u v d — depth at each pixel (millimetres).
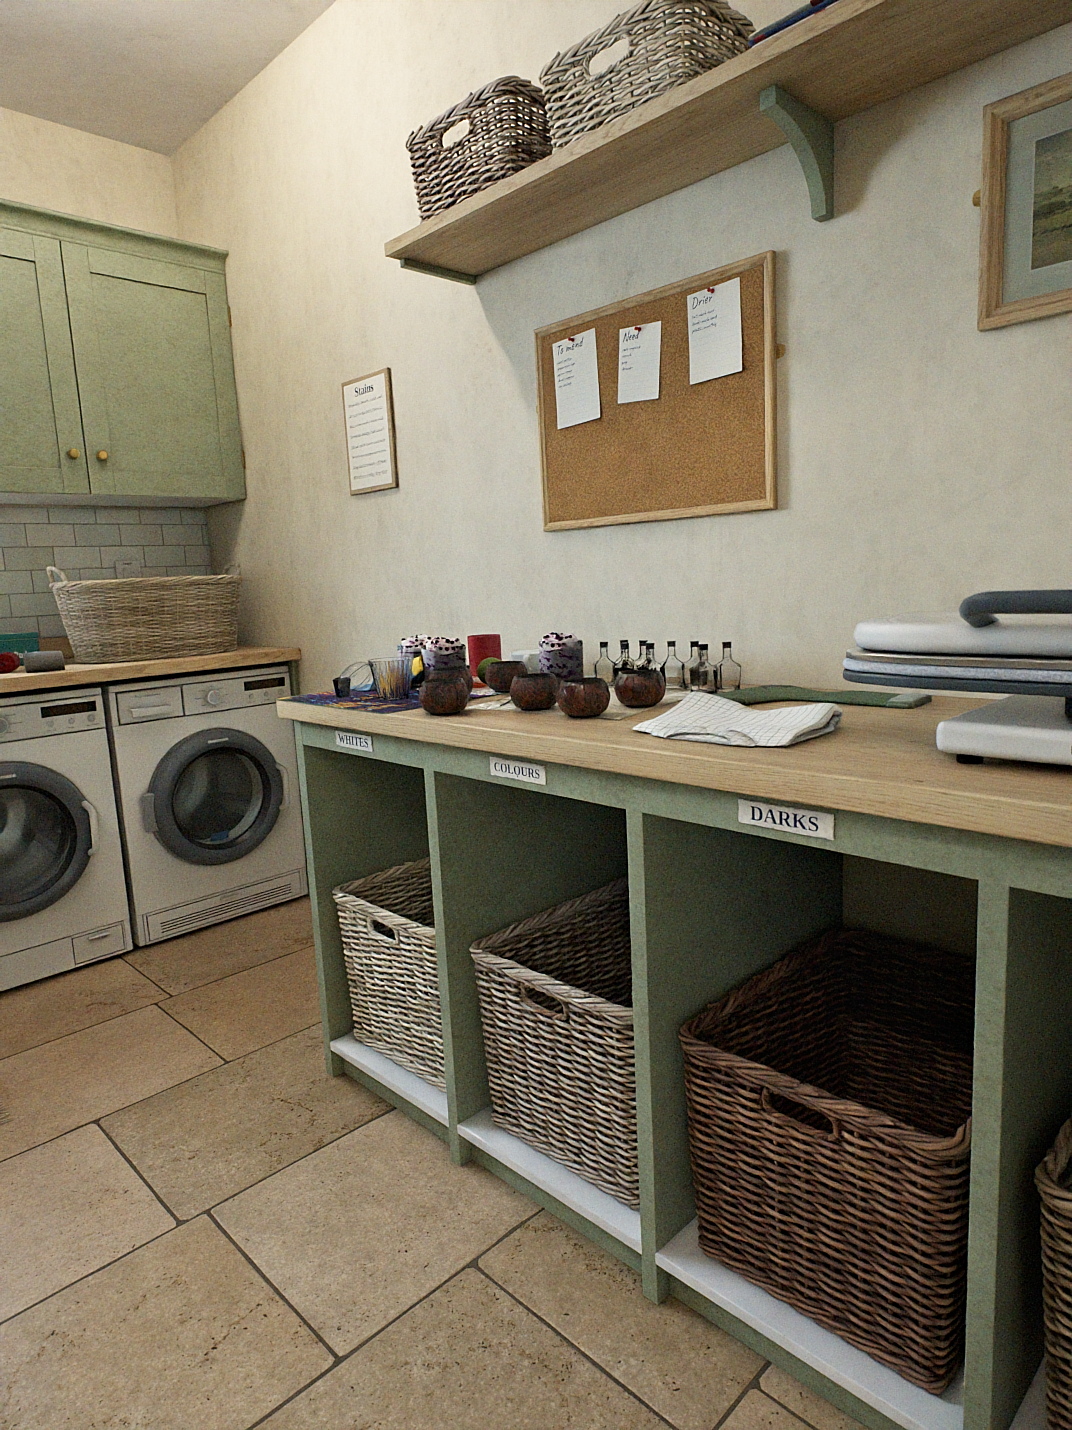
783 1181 1184
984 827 868
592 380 1927
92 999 2460
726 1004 1362
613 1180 1440
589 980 1843
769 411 1631
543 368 2028
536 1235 1498
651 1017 1276
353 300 2533
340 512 2735
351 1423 1178
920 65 1327
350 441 2619
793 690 1563
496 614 2281
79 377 2734
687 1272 1290
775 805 1066
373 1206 1587
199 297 2982
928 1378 1079
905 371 1466
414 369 2380
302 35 2530
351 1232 1526
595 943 1849
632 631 1964
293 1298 1390
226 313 3043
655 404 1820
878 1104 1588
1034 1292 1071
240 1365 1274
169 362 2929
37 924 2555
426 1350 1284
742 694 1519
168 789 2747
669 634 1892
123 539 3184
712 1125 1258
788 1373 1217
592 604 2038
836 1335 1172
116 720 2671
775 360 1623
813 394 1585
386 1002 1866
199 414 3012
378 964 1864
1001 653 950
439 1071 1763
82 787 2614
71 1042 2227
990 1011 918
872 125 1448
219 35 2522
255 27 2494
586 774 1292
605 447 1930
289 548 2989
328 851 1954
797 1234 1264
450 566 2388
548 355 2012
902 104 1411
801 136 1430
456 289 2218
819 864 1605
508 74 1995
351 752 1752
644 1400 1191
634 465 1880
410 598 2538
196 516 3364
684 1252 1328
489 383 2180
